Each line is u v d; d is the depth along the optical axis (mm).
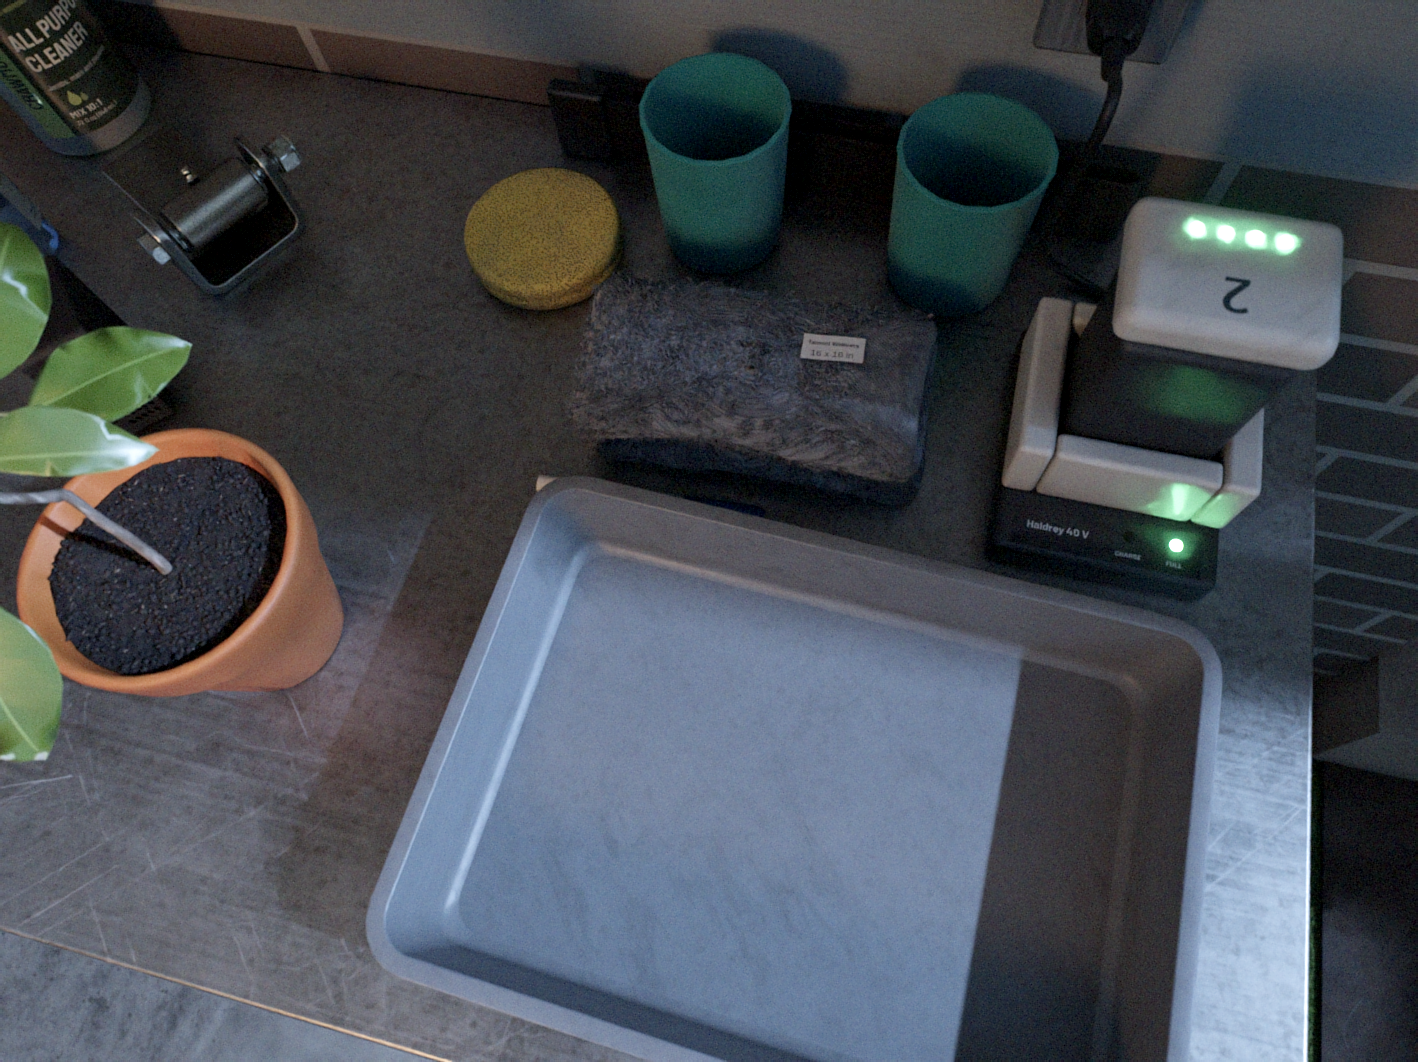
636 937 465
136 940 477
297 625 460
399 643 533
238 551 445
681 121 591
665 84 560
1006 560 528
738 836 481
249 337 620
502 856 482
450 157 673
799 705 506
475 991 406
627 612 531
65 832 500
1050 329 512
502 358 604
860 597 515
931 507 551
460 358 606
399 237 647
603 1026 399
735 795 489
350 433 588
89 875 491
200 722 520
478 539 556
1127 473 481
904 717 501
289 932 475
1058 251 618
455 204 656
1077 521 517
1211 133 582
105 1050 1239
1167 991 399
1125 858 467
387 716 516
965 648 514
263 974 468
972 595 478
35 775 512
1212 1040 439
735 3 584
